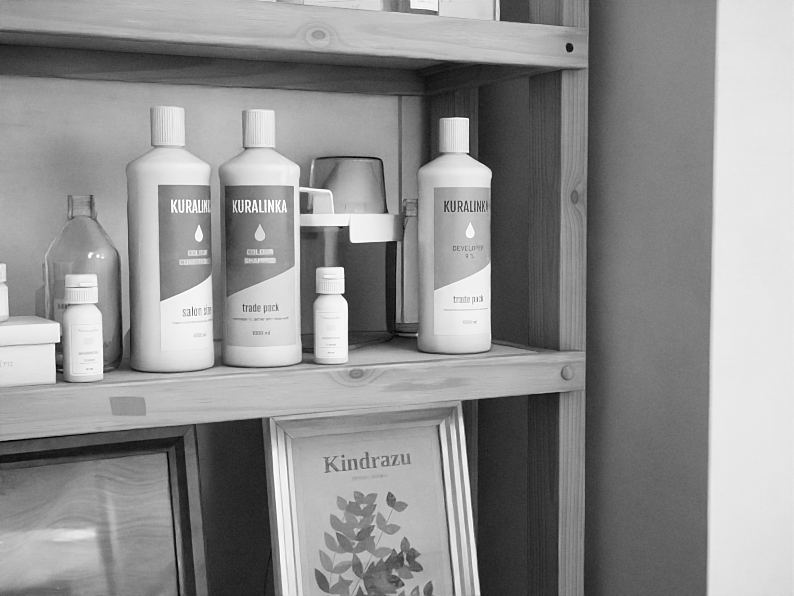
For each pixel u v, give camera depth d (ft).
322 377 3.681
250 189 3.709
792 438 3.932
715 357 3.753
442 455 4.357
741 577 3.868
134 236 3.650
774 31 3.772
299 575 4.057
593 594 4.390
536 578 4.369
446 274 4.079
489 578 5.095
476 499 4.977
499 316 4.933
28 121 4.382
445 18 3.794
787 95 3.816
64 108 4.439
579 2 4.102
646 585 4.097
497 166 4.902
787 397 3.909
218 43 3.457
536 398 4.320
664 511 3.991
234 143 4.754
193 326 3.665
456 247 4.067
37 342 3.380
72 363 3.430
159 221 3.604
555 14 4.114
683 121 3.826
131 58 4.343
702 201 3.757
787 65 3.807
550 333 4.218
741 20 3.706
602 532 4.322
